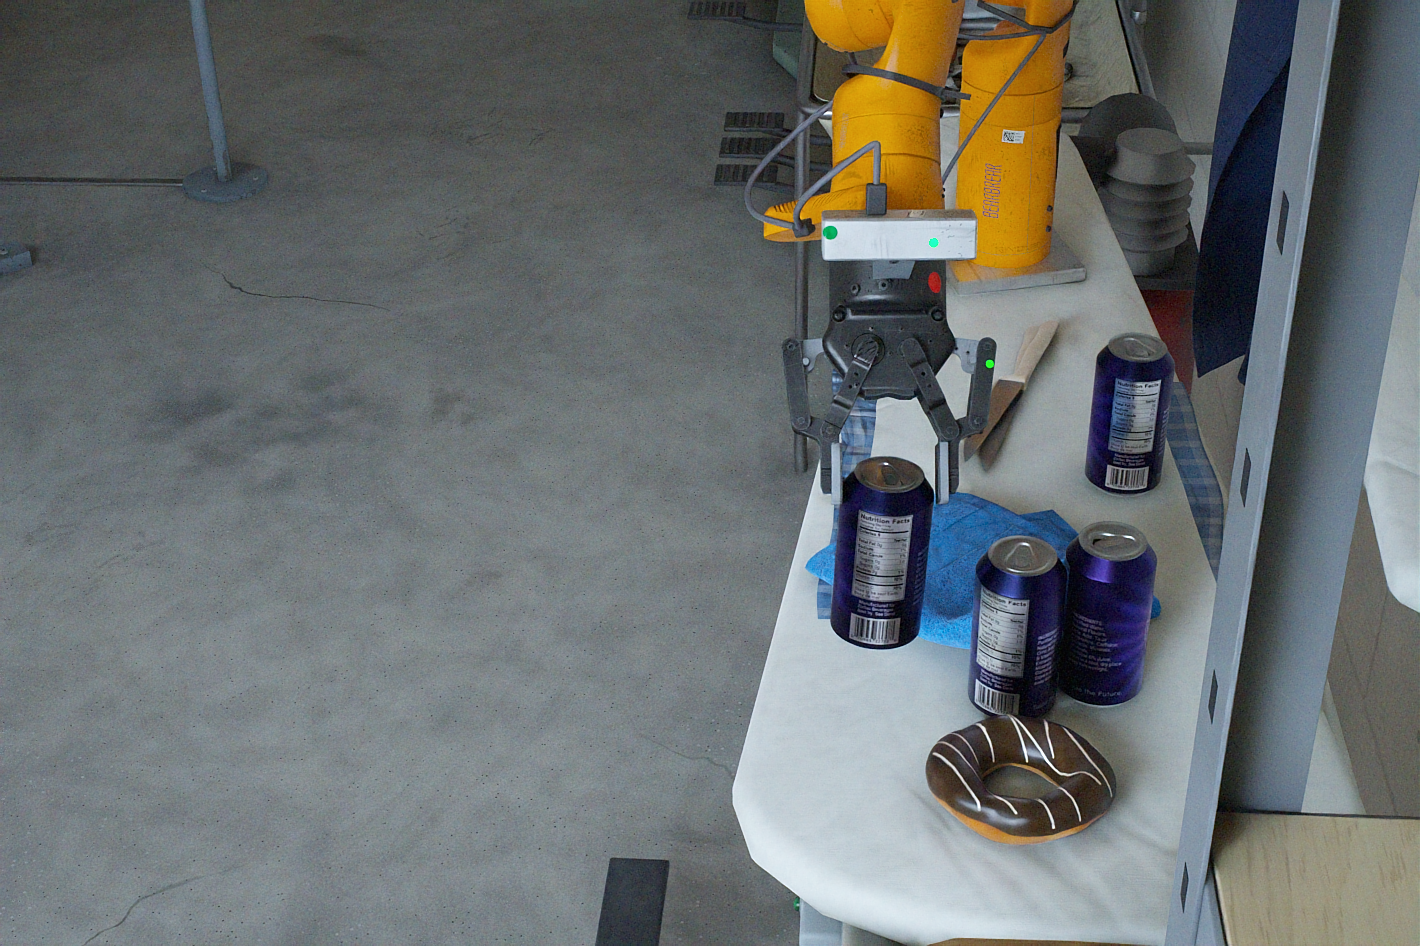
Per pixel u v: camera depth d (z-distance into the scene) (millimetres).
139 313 3795
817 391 3497
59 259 3994
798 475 3275
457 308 3782
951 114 2873
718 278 3859
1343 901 594
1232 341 2448
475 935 2437
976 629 1335
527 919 2458
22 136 4517
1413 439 1405
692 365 3582
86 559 3121
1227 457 2986
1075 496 1587
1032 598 1296
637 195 4179
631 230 4042
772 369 3564
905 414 1696
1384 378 1476
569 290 3832
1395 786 1999
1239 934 584
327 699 2821
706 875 2514
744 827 1307
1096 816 1253
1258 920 589
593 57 4834
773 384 3520
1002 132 1811
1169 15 3695
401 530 3168
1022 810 1241
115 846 2581
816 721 1366
